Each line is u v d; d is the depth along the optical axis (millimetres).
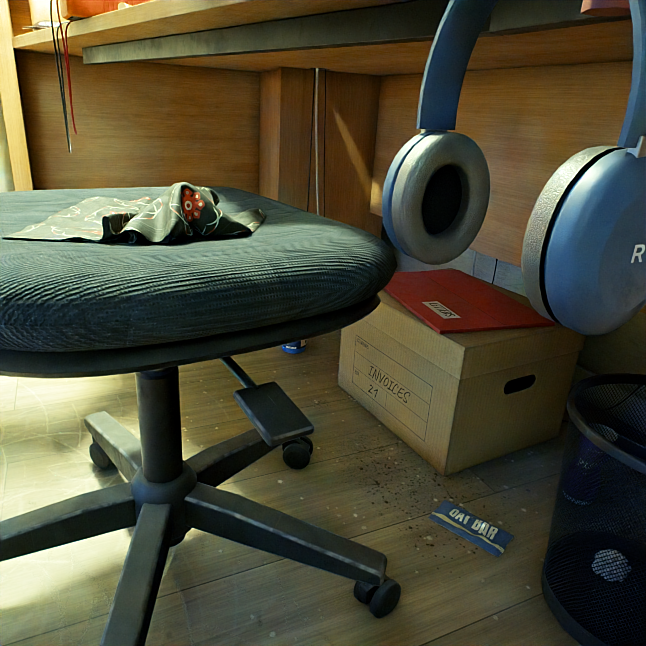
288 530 672
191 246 474
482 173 364
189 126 1743
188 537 802
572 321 256
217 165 1824
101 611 678
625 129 230
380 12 578
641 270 252
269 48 735
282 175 1613
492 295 1113
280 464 978
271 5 617
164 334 396
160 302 386
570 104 1045
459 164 358
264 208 693
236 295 414
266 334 456
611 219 232
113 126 1651
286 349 1424
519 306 1057
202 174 1814
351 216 1761
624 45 765
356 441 1059
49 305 362
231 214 663
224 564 758
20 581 714
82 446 997
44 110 1561
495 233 1266
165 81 1667
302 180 1645
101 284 376
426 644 660
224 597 707
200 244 488
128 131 1673
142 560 602
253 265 433
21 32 1476
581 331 261
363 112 1651
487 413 967
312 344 1487
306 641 655
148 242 498
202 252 442
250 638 655
